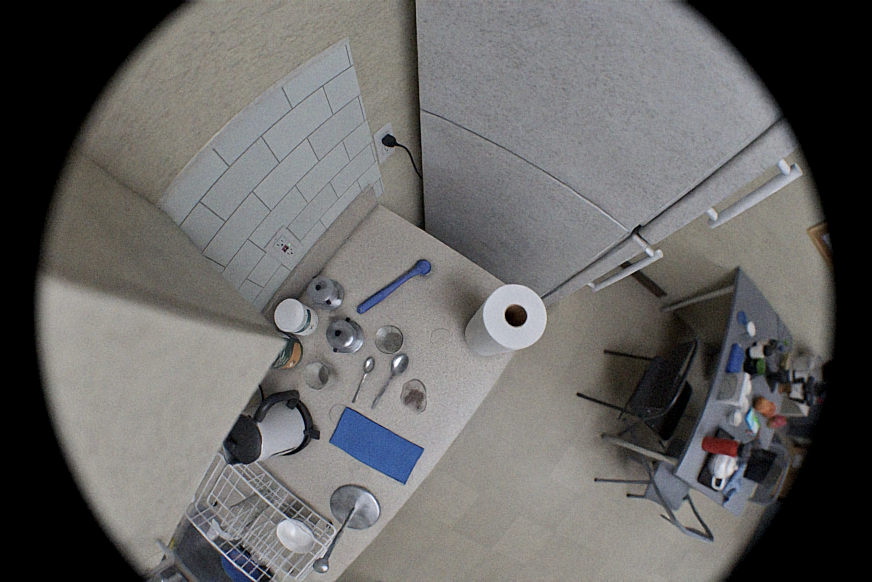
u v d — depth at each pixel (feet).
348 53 1.251
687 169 1.066
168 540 0.647
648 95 0.905
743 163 0.787
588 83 1.062
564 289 3.091
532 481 4.862
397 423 2.328
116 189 0.580
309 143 1.555
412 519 4.679
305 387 2.379
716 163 0.912
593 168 1.529
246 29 0.709
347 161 2.004
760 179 2.117
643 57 0.762
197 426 0.611
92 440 0.277
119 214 0.475
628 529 4.514
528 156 1.802
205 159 1.013
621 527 4.538
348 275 2.612
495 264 3.707
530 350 5.442
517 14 0.916
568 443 5.028
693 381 5.273
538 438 5.060
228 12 0.585
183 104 0.736
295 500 2.045
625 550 4.380
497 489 4.833
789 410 3.253
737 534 4.134
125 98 0.500
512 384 5.295
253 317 0.786
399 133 2.317
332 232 2.394
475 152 2.096
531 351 5.437
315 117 1.441
